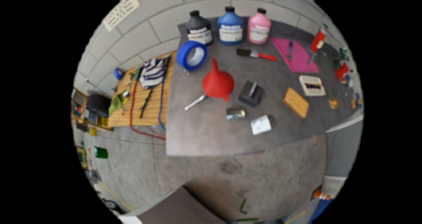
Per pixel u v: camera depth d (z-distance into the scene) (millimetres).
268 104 343
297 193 824
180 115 361
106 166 1147
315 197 647
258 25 320
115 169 1134
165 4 258
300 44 434
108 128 1280
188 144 330
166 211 445
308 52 411
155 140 1258
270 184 964
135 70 617
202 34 366
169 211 467
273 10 309
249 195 953
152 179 1091
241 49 408
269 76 374
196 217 597
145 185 1057
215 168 1104
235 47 434
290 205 768
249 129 326
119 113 520
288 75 370
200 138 332
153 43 502
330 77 348
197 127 344
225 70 397
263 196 920
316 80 347
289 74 371
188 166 1133
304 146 1038
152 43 499
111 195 854
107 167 1140
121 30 273
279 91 353
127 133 1330
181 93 386
